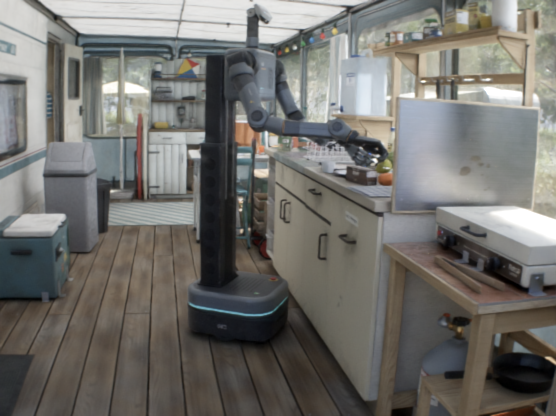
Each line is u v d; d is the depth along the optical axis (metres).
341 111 3.451
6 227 3.159
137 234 4.937
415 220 1.920
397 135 1.828
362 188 2.105
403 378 2.037
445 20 2.333
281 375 2.438
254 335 2.702
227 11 4.541
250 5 4.242
